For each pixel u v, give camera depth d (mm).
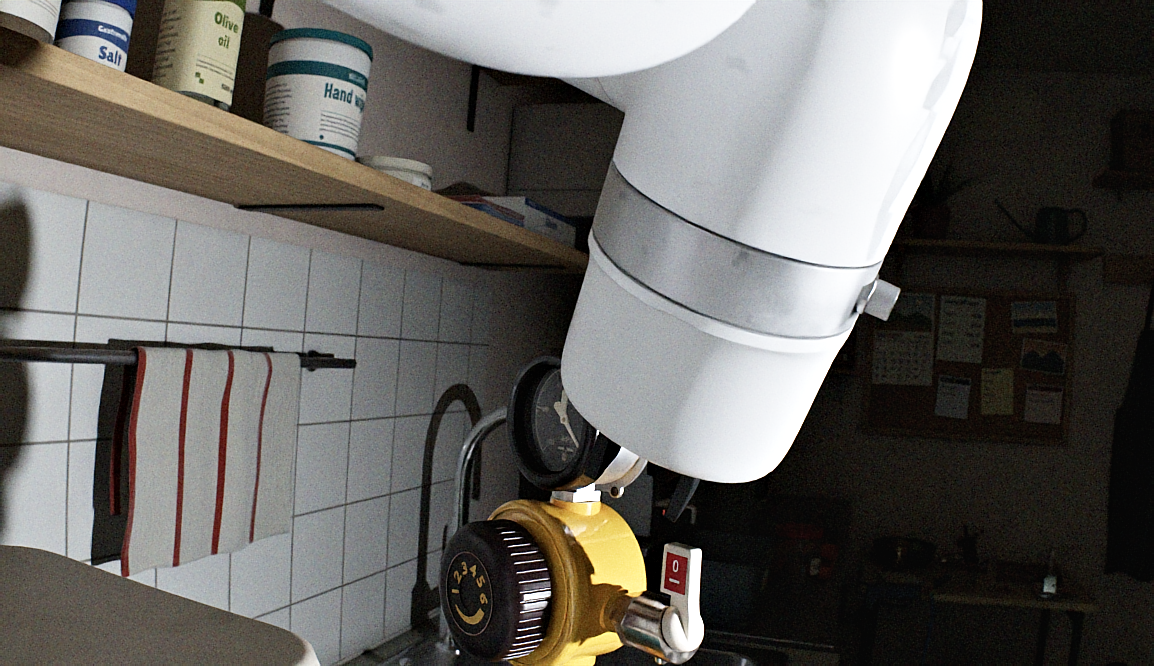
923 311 2623
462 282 1325
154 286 735
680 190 192
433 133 1230
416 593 1221
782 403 221
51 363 628
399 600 1175
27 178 604
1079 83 2495
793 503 2556
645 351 223
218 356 748
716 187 186
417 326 1200
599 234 219
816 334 203
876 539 2536
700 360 216
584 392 241
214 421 747
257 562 882
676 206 193
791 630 1300
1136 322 2389
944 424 2574
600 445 258
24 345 602
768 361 212
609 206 214
